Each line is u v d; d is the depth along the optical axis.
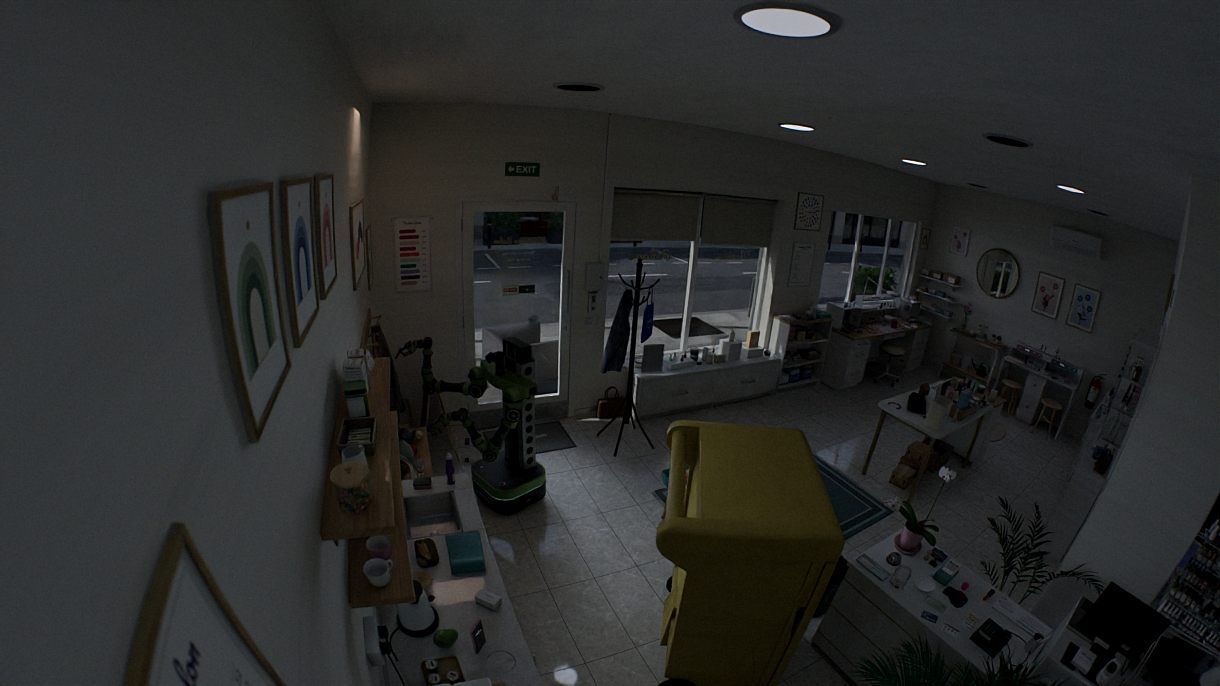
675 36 1.520
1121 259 3.825
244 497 0.543
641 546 3.124
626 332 4.102
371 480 1.181
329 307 1.538
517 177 3.839
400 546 1.292
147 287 0.329
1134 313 3.703
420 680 1.183
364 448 1.271
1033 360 5.196
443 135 3.455
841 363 5.747
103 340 0.242
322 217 1.364
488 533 3.093
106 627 0.147
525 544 3.038
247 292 0.647
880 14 0.966
